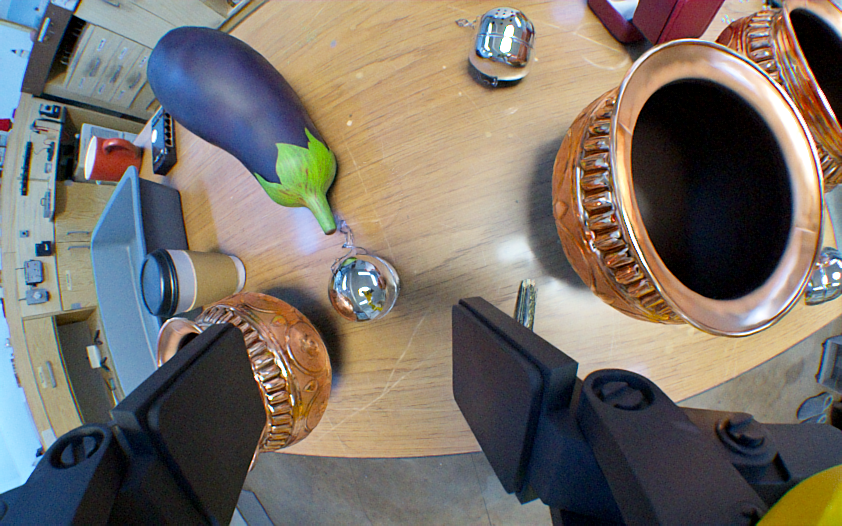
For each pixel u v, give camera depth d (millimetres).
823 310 105
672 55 60
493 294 215
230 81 168
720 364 157
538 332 207
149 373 369
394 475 1124
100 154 280
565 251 132
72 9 428
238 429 51
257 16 261
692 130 109
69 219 944
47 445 573
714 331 64
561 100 182
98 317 1070
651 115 121
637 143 143
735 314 65
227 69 165
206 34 161
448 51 203
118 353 327
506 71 163
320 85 241
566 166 113
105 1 522
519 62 154
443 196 219
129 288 374
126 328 353
